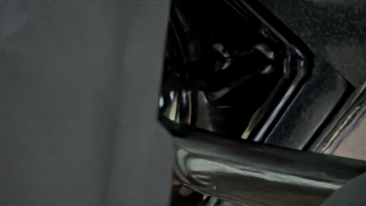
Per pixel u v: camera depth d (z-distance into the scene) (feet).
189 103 1.252
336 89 1.030
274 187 0.763
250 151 0.795
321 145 1.121
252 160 0.784
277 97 1.098
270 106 1.117
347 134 1.326
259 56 1.104
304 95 1.073
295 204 0.750
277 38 1.051
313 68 1.047
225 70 1.087
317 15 0.967
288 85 1.073
